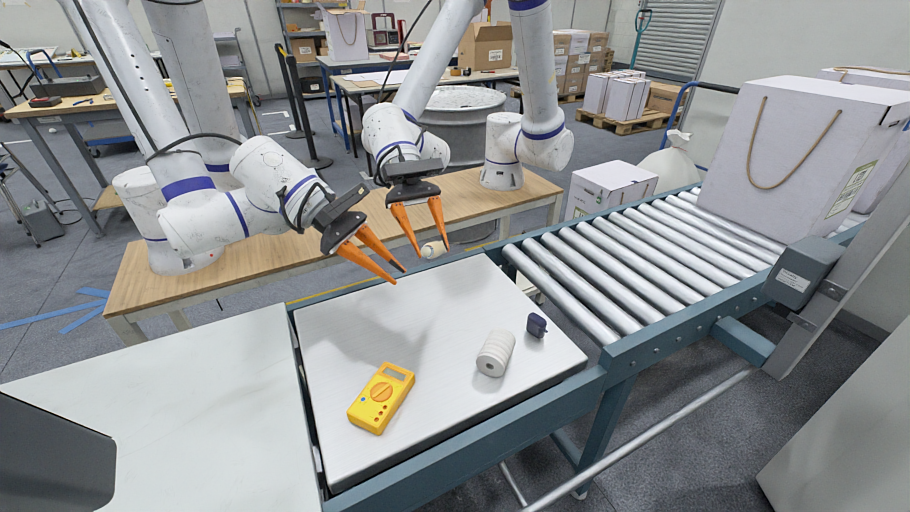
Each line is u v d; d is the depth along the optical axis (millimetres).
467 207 1456
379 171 794
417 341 829
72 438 296
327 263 1215
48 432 275
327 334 847
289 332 856
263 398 714
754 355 859
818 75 1316
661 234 1231
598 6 7889
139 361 787
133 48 670
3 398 247
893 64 1494
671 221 1277
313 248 1222
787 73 1798
